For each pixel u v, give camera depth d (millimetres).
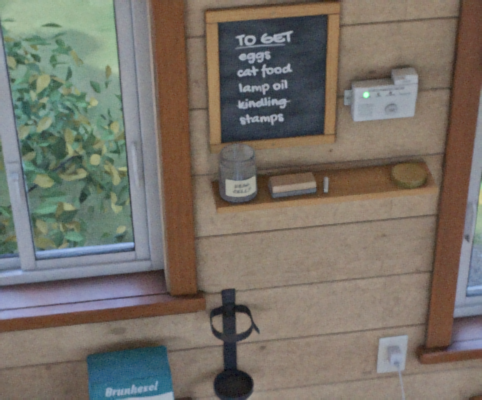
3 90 2363
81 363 2693
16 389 2711
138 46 2334
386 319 2750
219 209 2364
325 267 2630
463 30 2302
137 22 2303
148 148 2478
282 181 2386
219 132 2364
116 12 2299
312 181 2385
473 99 2401
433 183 2422
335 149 2446
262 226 2537
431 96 2403
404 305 2733
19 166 2474
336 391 2866
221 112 2344
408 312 2747
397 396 2907
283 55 2288
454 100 2395
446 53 2349
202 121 2360
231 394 2709
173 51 2237
